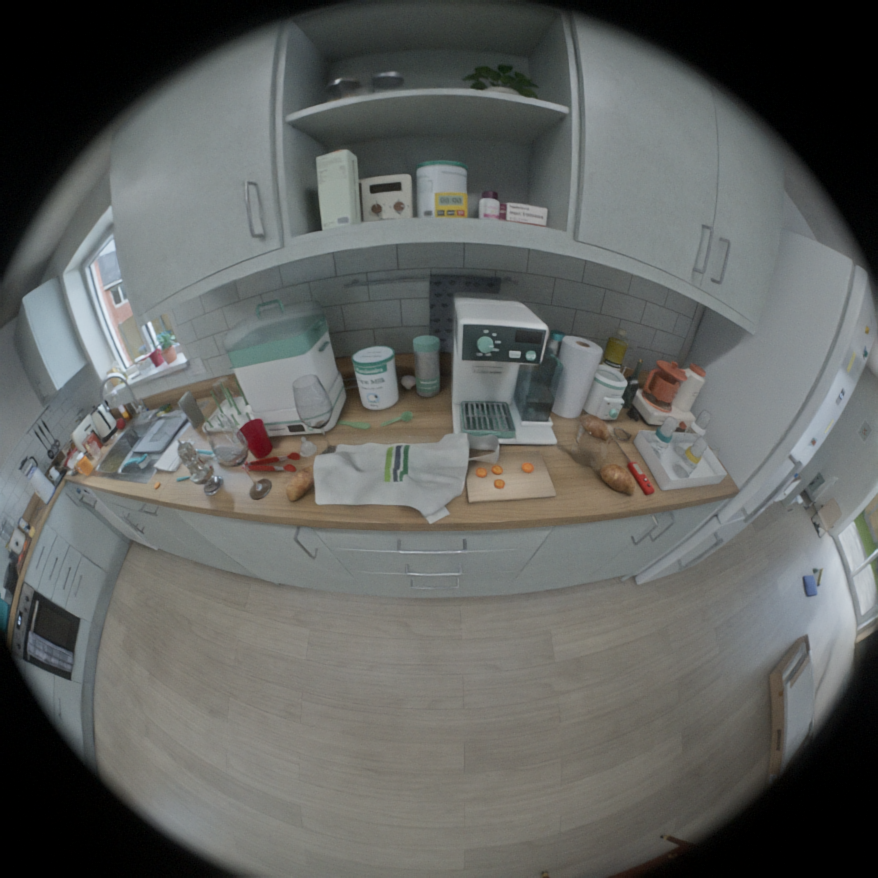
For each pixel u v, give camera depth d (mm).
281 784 394
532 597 1197
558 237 377
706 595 989
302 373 581
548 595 1197
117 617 713
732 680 500
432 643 1053
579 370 650
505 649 1017
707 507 614
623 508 530
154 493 544
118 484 554
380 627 1103
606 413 731
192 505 528
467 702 839
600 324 772
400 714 795
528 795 432
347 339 840
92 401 800
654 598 1079
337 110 170
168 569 1133
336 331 814
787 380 305
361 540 636
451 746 678
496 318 454
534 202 457
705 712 448
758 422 461
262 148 182
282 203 303
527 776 519
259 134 152
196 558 1027
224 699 670
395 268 669
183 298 384
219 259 345
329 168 281
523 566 798
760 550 1057
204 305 648
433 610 1173
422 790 496
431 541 633
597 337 812
